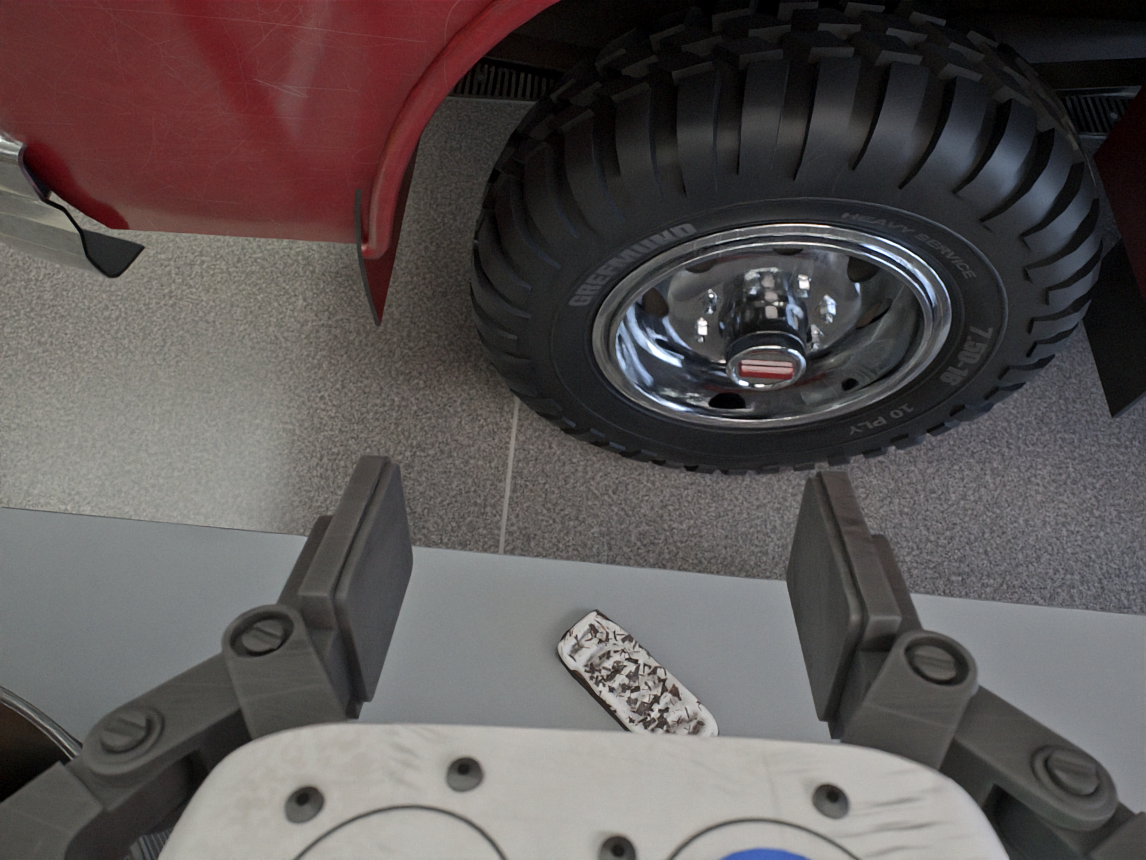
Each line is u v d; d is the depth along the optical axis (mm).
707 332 1109
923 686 116
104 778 110
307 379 1476
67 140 759
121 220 873
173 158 773
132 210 853
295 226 864
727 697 537
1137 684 549
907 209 811
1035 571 1338
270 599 560
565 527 1352
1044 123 806
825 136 739
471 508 1364
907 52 748
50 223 861
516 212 892
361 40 639
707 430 1274
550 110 922
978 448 1447
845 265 992
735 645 554
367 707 527
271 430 1424
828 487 151
